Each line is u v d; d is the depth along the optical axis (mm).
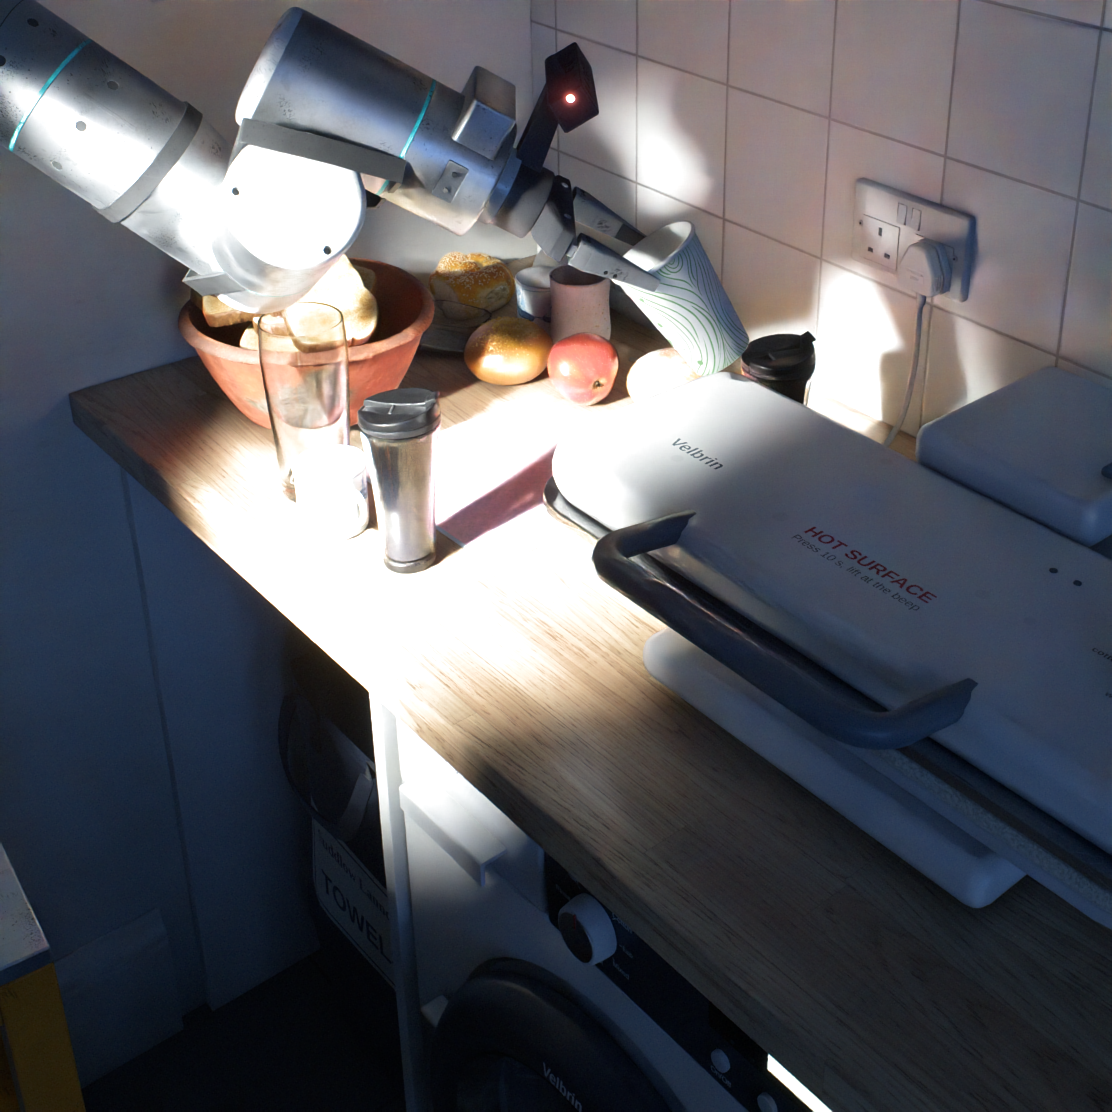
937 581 1048
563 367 1572
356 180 1113
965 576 1055
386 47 1739
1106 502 1105
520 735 1145
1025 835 909
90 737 1773
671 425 1238
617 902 1031
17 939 1080
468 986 1317
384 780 1374
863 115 1504
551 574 1336
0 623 1648
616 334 1778
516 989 1253
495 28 1833
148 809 1863
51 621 1689
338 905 1824
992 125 1390
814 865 1035
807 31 1528
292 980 2068
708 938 975
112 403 1594
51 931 1825
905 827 1013
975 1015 927
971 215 1437
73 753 1764
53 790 1763
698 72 1665
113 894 1870
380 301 1637
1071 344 1393
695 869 1028
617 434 1222
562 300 1687
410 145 1132
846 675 1003
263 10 1622
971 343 1482
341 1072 1941
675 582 1118
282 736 1710
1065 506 1108
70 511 1661
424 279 1884
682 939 980
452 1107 1382
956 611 1017
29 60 1121
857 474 1175
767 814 1077
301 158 1096
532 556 1360
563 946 1223
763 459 1192
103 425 1556
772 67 1579
